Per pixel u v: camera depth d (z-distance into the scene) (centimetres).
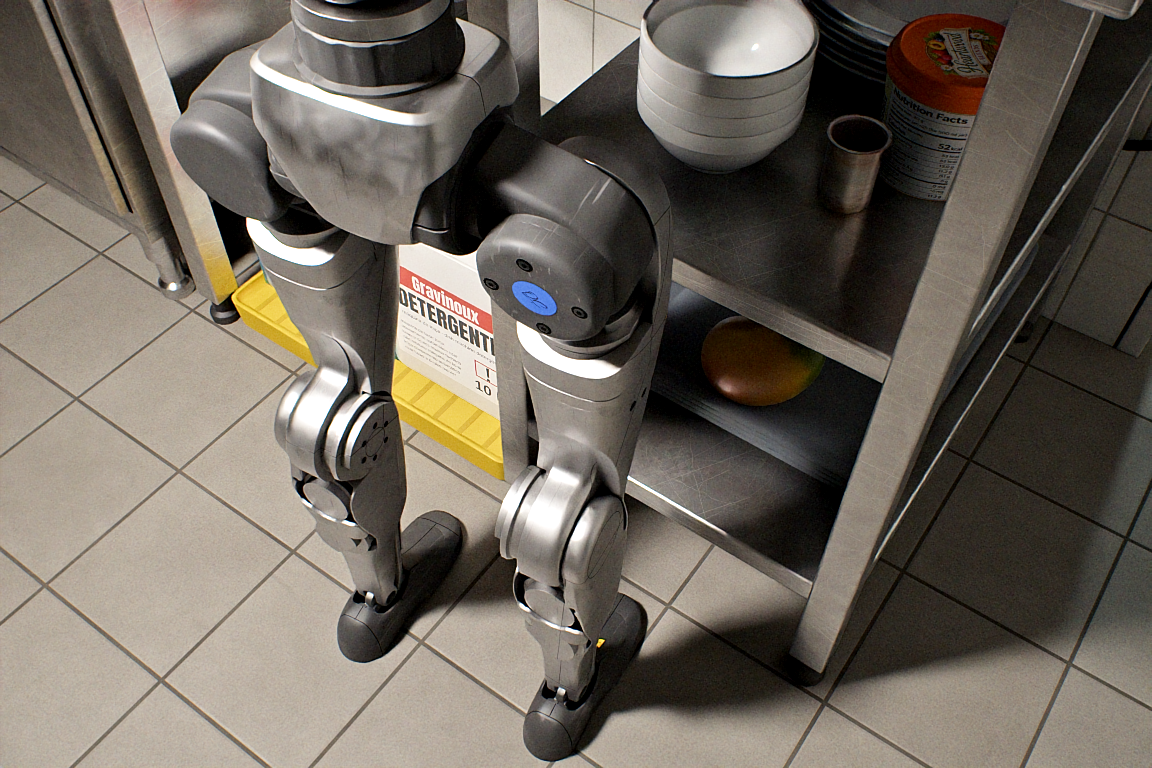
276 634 121.2
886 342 79.9
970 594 125.2
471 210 62.2
